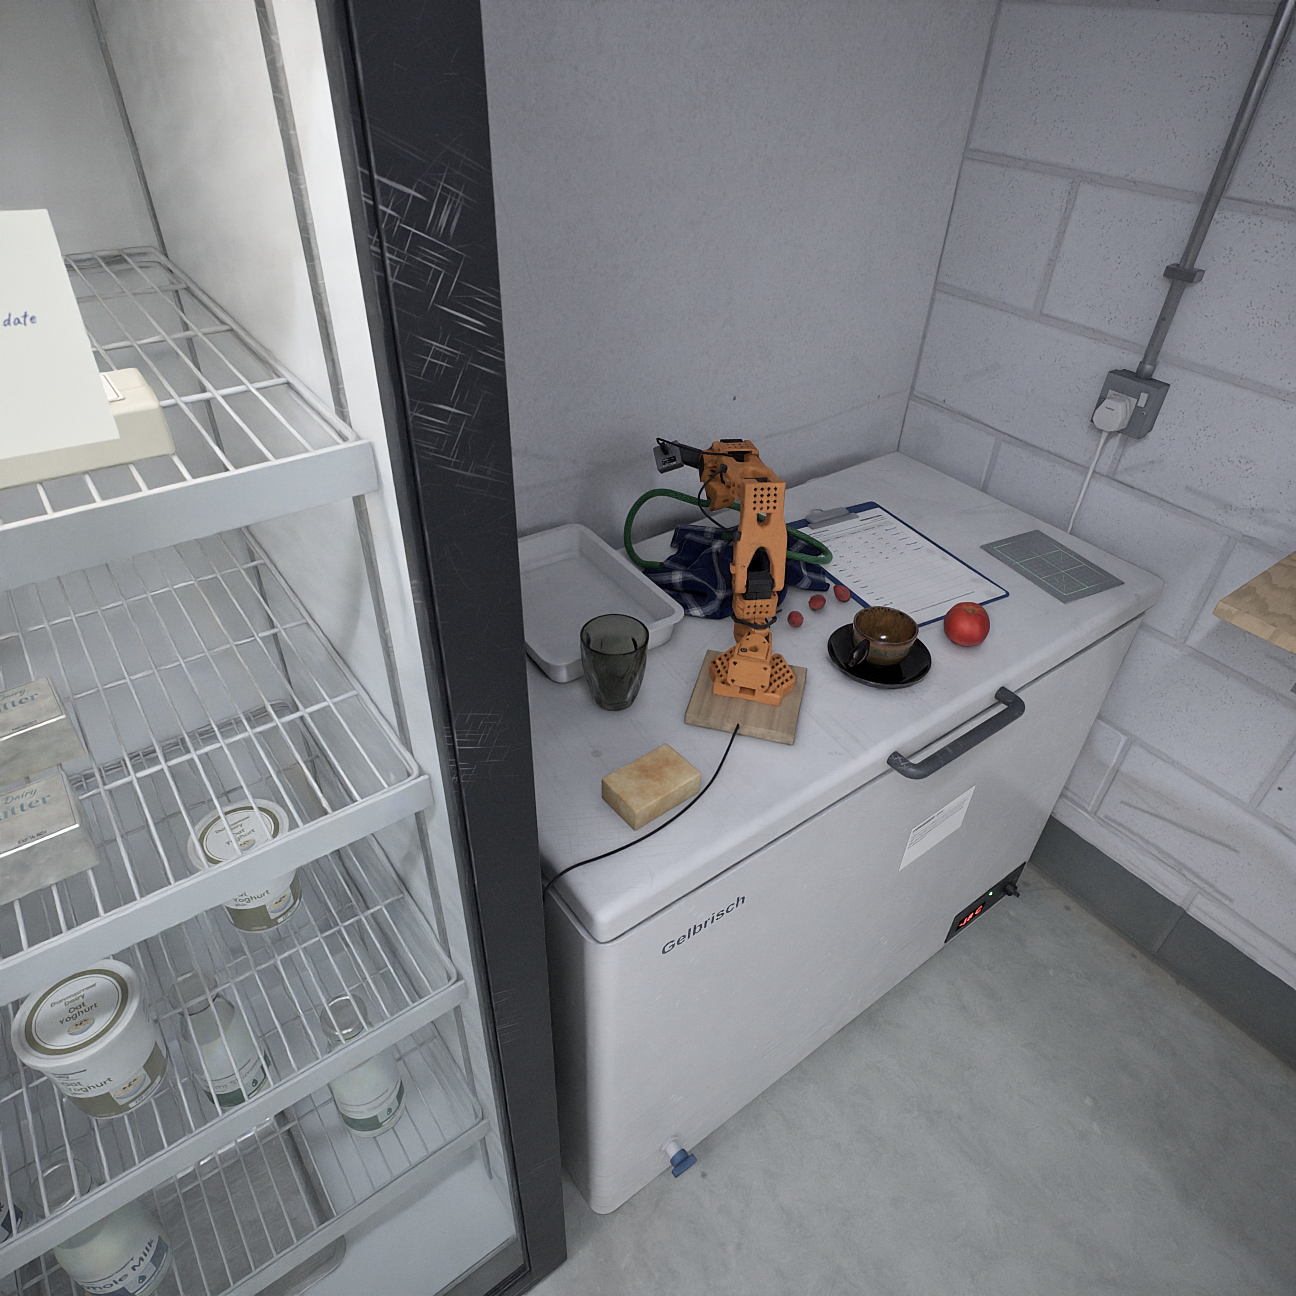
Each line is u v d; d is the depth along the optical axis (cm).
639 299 129.8
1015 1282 135.6
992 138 150.0
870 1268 136.4
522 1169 97.1
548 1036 84.4
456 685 53.3
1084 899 191.4
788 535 143.9
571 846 93.2
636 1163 131.4
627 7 106.8
